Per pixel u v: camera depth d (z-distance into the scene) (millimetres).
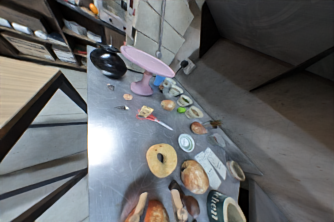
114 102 288
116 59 298
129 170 183
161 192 185
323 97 214
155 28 340
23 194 445
